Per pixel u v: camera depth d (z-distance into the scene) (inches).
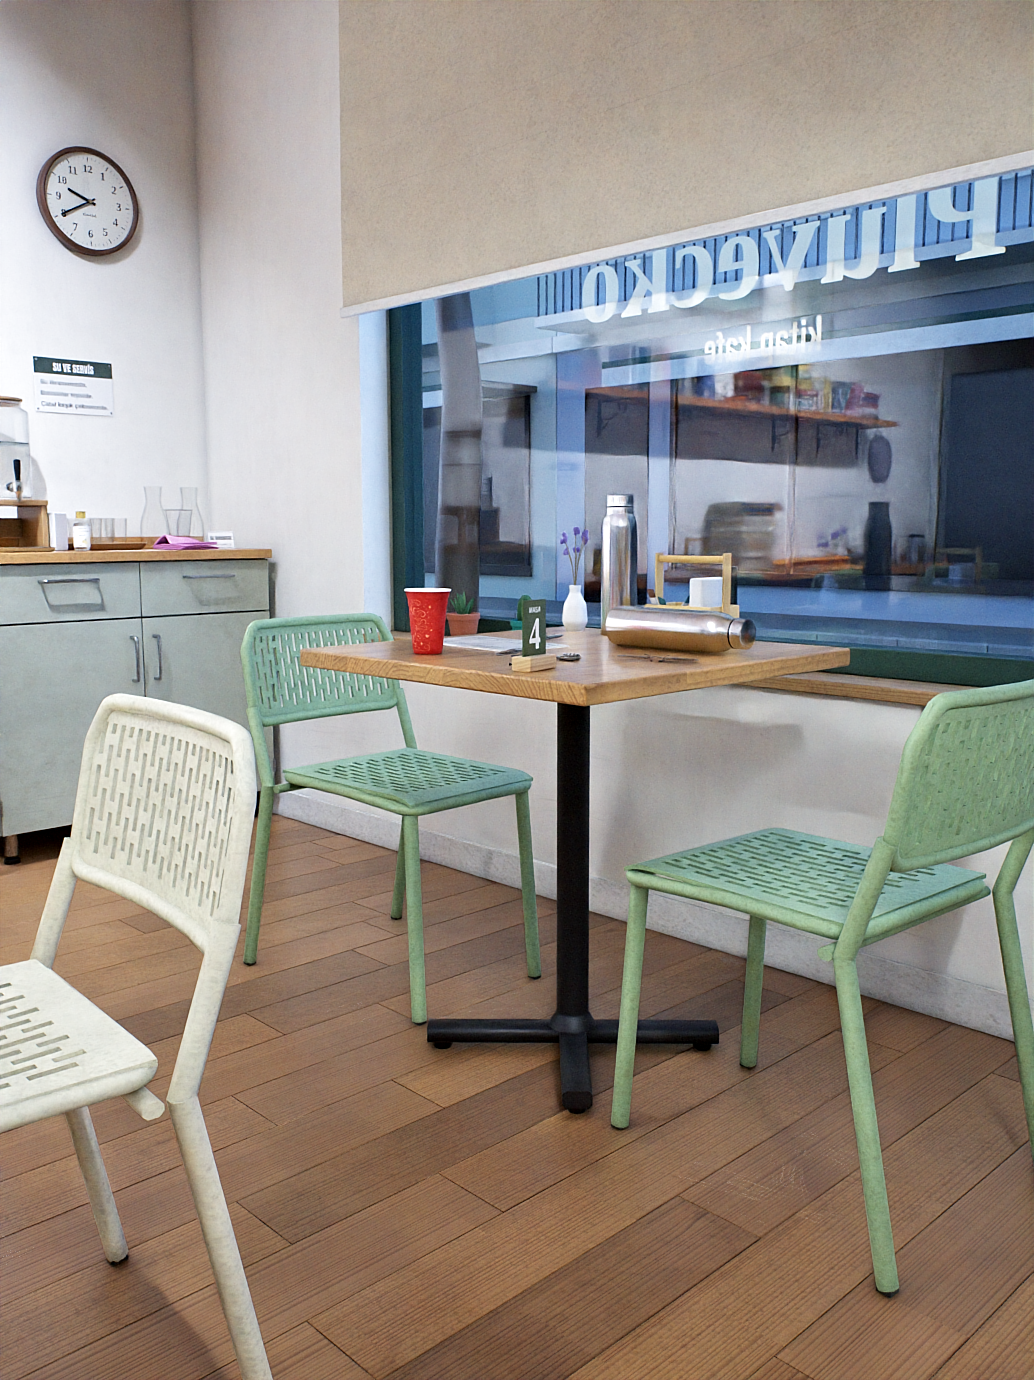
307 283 143.67
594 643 87.21
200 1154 45.39
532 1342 55.73
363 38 129.58
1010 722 60.08
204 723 49.96
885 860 57.25
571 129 109.11
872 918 62.08
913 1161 71.54
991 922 88.87
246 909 119.30
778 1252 62.60
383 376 140.28
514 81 113.84
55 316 148.08
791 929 101.82
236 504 159.90
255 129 148.59
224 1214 46.35
